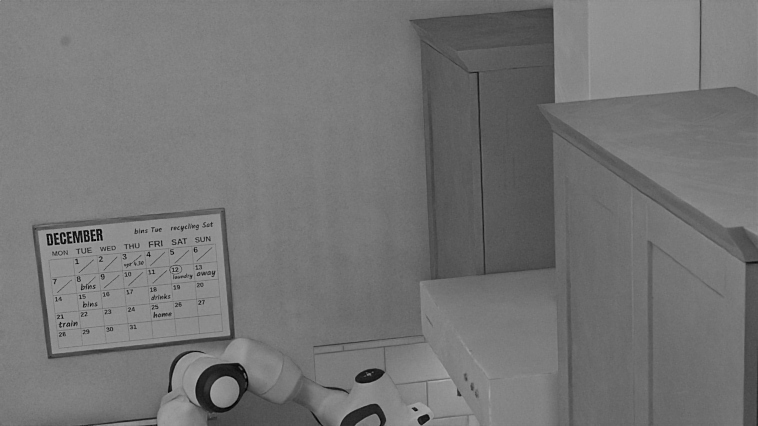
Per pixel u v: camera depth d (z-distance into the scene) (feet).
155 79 11.832
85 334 12.265
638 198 7.166
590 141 7.563
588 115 8.079
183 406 11.206
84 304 12.199
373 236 12.394
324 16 11.873
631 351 7.494
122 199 12.046
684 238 6.624
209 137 12.006
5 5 11.541
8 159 11.848
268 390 11.462
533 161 10.593
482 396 9.043
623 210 7.401
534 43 10.421
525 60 10.396
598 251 7.955
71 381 12.386
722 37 8.801
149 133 11.936
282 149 12.107
